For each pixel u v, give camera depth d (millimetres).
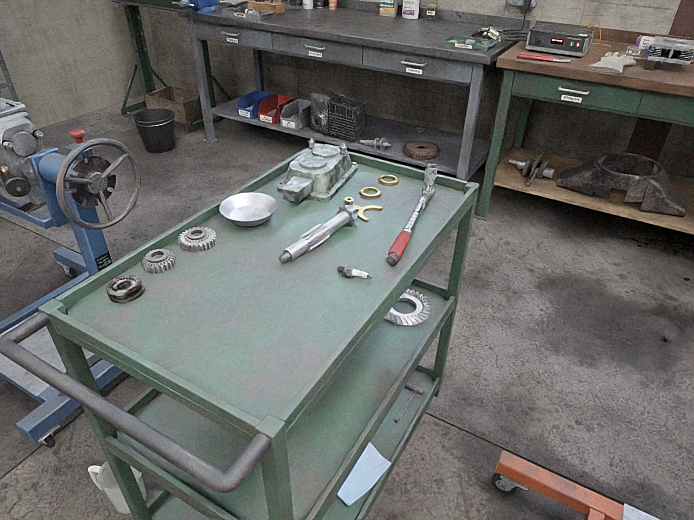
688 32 2631
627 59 2339
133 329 850
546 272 2522
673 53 2301
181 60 4532
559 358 2043
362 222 1150
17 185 1479
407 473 1617
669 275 2523
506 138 3395
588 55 2499
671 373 1989
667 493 1580
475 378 1948
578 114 3095
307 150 1333
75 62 4024
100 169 1380
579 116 3097
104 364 1747
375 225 1141
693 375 1983
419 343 1327
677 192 2608
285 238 1089
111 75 4330
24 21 3612
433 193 1252
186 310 892
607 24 2790
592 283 2456
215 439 1079
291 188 1185
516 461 1485
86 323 860
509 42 2701
